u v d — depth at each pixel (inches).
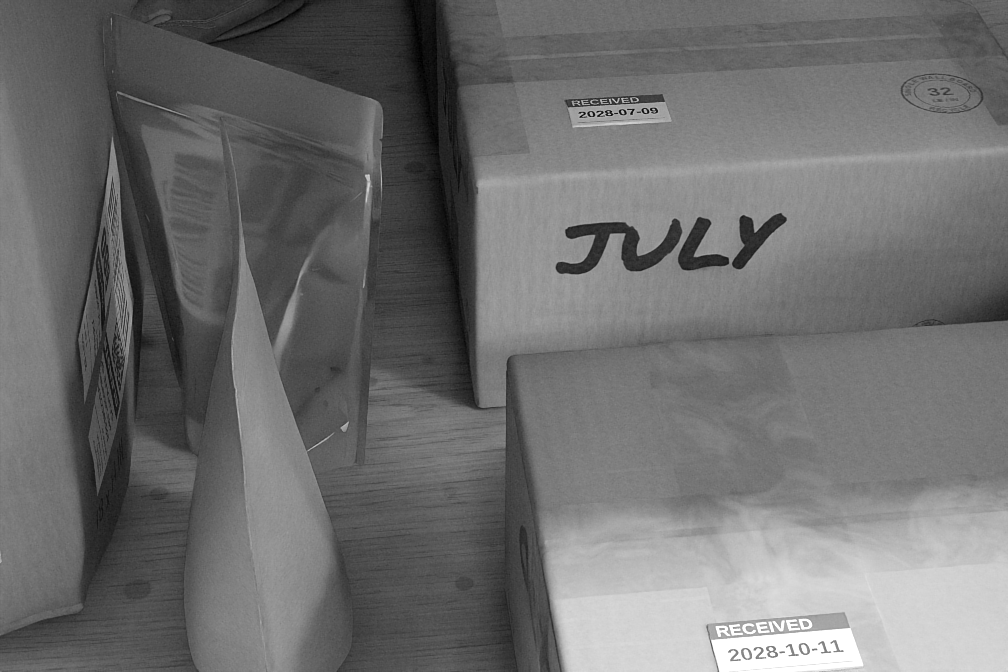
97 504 32.04
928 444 28.12
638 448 28.01
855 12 39.03
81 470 29.89
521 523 29.09
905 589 25.71
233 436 27.19
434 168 44.70
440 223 42.84
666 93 36.34
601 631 25.05
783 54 37.60
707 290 36.17
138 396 37.85
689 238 35.25
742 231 35.29
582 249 35.14
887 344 30.07
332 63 48.69
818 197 35.00
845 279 36.41
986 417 28.63
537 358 29.73
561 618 25.25
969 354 29.87
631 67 37.14
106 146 32.86
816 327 37.14
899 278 36.56
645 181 34.27
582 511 26.91
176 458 36.35
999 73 37.04
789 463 27.76
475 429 37.09
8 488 29.35
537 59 37.38
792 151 34.68
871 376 29.41
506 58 37.47
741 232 35.31
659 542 26.41
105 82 33.38
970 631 25.09
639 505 27.02
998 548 26.36
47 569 31.03
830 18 38.82
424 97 47.34
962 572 25.97
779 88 36.52
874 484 27.41
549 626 25.88
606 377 29.35
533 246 34.95
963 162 34.86
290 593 29.42
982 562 26.13
